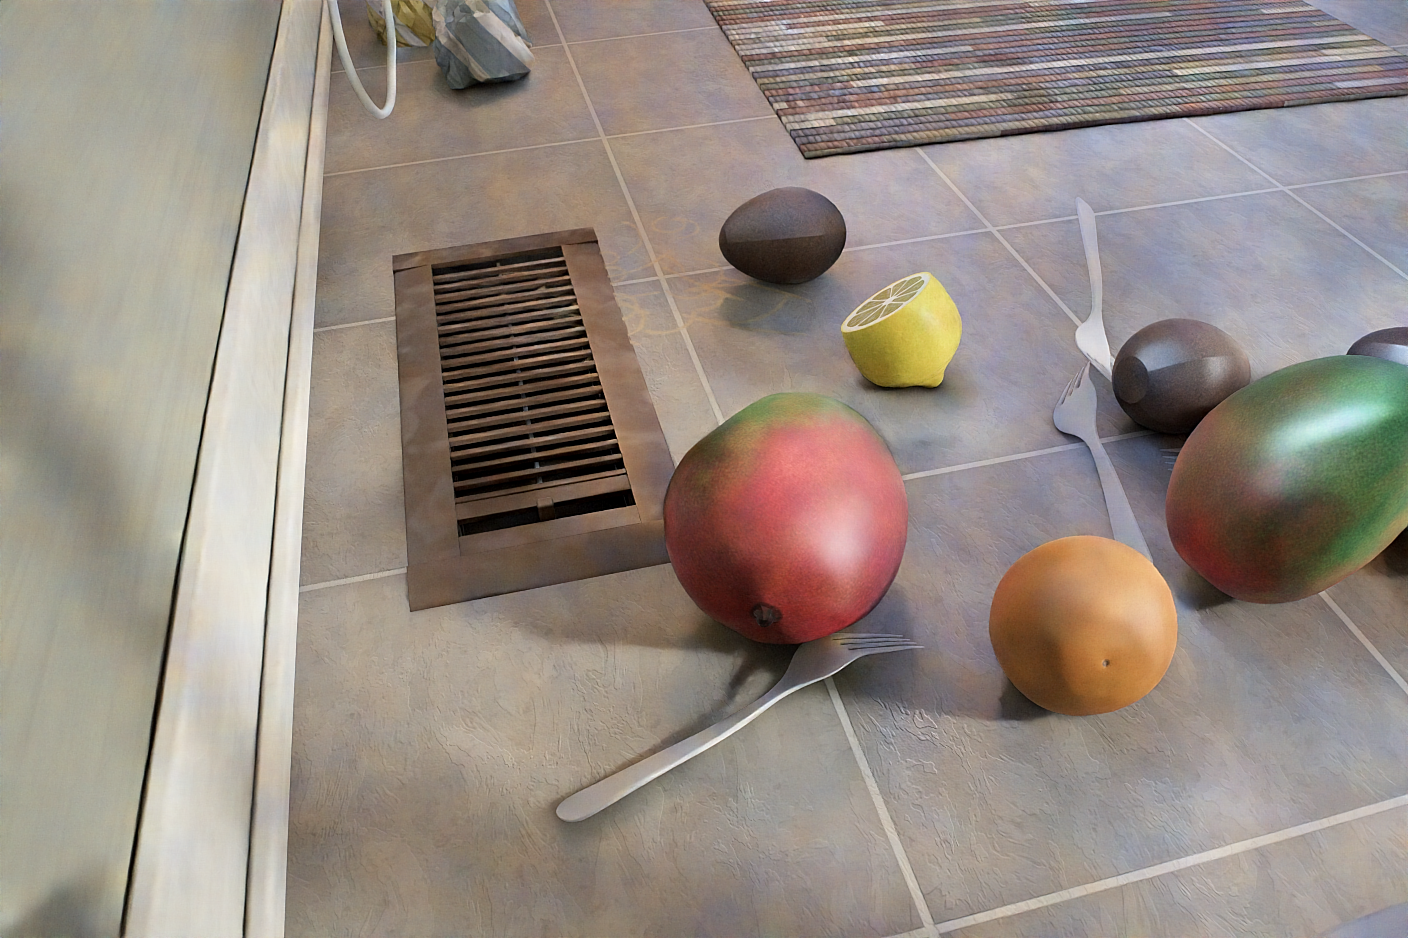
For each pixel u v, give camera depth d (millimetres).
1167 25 1060
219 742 392
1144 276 715
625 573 525
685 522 446
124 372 398
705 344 669
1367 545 440
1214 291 699
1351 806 417
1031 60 995
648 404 621
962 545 532
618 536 539
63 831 285
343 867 411
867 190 817
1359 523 433
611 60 1036
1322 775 428
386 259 760
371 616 508
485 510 555
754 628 455
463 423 610
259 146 710
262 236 634
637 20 1121
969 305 694
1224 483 457
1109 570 419
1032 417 606
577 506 680
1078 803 423
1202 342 556
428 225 796
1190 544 474
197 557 420
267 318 610
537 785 437
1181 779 429
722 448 452
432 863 412
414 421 615
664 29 1097
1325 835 408
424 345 672
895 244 755
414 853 415
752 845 414
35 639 290
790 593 438
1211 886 395
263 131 728
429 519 553
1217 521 458
